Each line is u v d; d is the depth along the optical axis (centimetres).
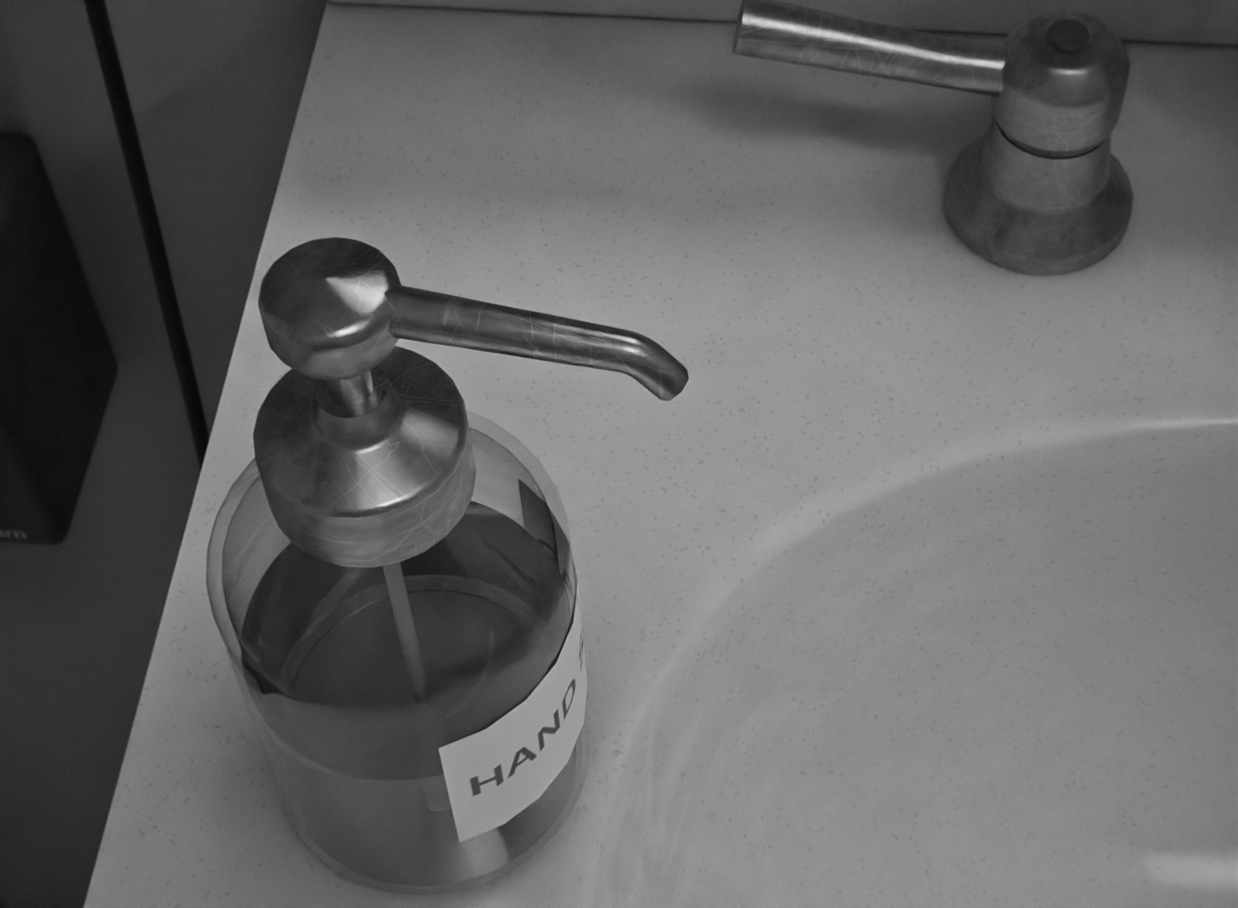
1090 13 60.3
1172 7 59.8
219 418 54.4
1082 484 54.4
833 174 58.6
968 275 56.3
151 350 81.9
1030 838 60.8
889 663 57.1
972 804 60.4
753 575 51.5
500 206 58.3
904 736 58.7
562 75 61.2
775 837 56.9
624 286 56.5
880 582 54.8
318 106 60.9
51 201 74.0
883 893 59.4
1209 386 53.8
